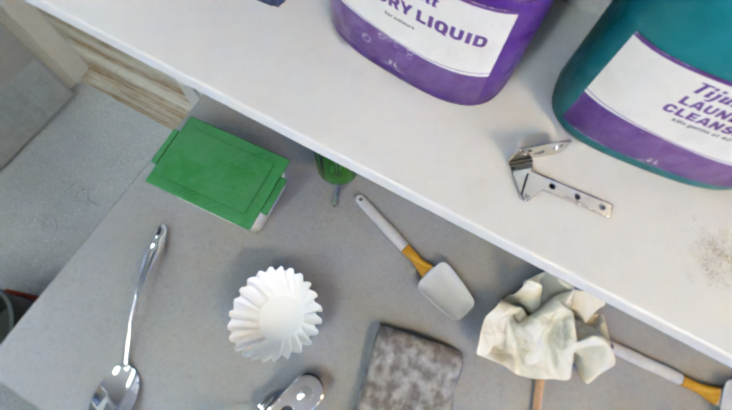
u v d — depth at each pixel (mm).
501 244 326
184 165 722
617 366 726
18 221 1697
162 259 764
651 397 711
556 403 703
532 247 316
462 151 342
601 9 390
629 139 313
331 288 756
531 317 694
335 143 341
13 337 712
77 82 1914
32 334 715
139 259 763
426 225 801
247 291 703
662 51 247
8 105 1655
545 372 707
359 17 327
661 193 335
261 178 718
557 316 688
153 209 796
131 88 1922
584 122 325
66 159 1795
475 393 705
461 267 776
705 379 723
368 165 335
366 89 359
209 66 362
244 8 384
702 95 256
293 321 734
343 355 718
